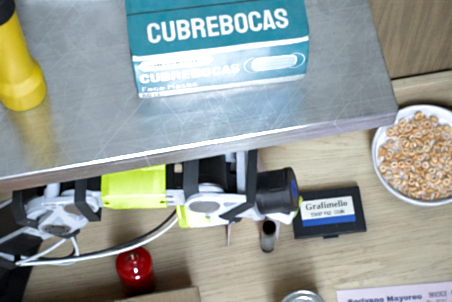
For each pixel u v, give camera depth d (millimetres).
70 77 1178
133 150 1141
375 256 1596
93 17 1210
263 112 1159
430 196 1584
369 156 1665
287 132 1157
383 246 1602
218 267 1589
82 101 1165
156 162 1163
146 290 1537
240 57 1112
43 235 1374
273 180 1298
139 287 1513
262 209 1317
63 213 1277
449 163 1604
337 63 1185
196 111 1160
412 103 1667
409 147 1618
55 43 1196
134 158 1143
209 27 1098
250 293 1572
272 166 1658
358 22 1207
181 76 1131
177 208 1314
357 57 1188
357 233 1611
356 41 1197
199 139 1146
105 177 1261
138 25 1099
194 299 1459
